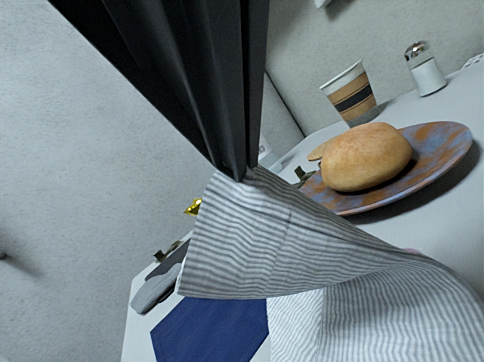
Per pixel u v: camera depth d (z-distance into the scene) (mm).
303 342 125
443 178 181
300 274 88
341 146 218
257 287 91
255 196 84
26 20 573
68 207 582
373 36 568
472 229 130
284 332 136
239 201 85
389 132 205
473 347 84
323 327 122
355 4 555
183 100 70
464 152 163
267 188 86
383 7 520
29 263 541
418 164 205
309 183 301
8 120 544
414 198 181
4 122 540
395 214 178
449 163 161
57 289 561
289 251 84
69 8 55
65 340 560
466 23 445
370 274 119
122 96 657
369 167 199
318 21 641
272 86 896
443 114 281
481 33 439
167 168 697
